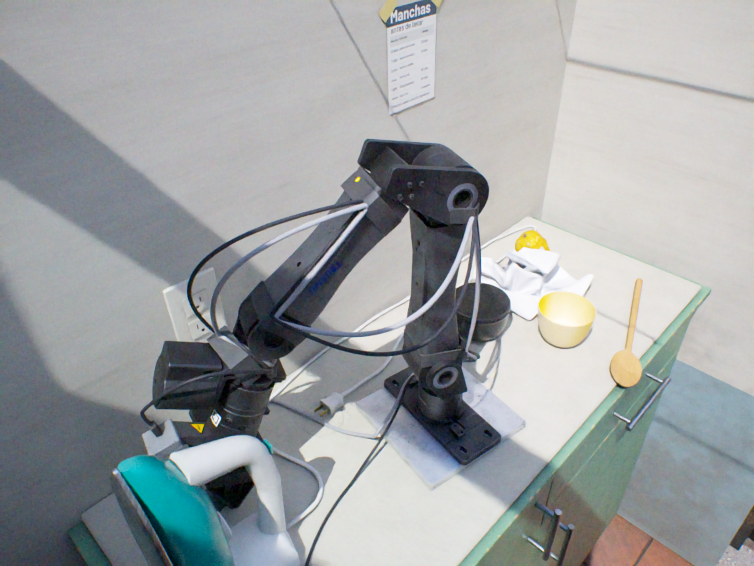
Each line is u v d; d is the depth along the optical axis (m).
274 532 0.689
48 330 0.637
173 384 0.621
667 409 1.424
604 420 0.984
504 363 0.976
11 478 0.678
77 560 0.803
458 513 0.759
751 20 0.961
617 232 1.307
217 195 0.724
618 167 1.237
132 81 0.594
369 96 0.844
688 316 1.089
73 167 0.586
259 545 0.680
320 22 0.730
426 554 0.716
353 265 0.622
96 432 0.738
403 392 0.859
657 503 1.584
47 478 0.714
